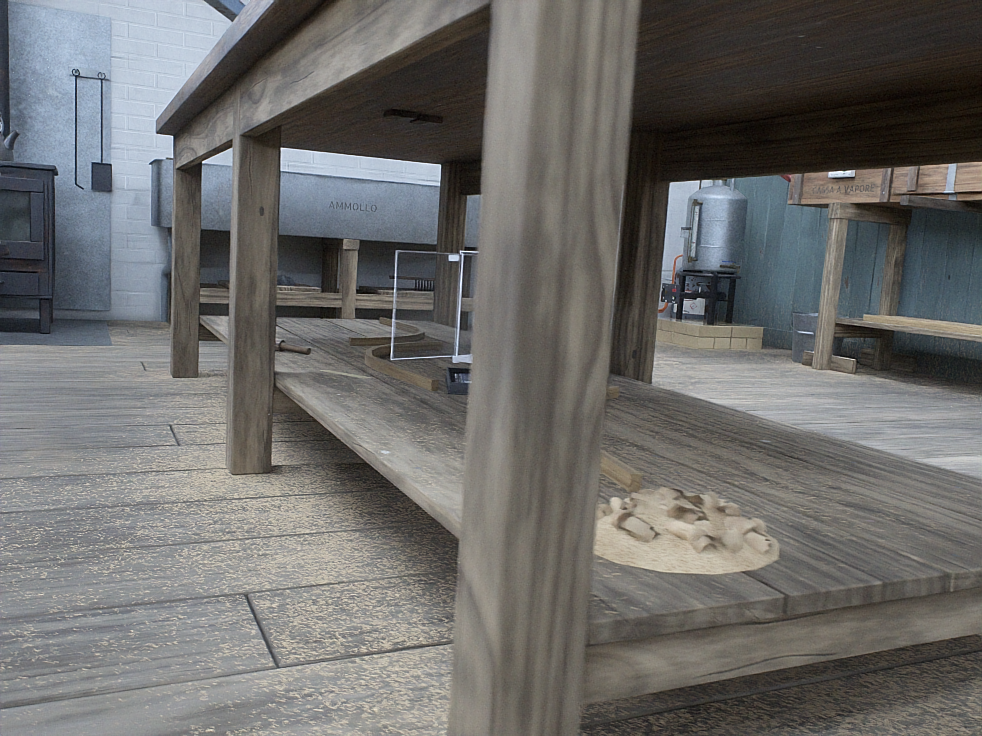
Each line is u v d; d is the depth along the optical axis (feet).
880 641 2.820
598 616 2.308
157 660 3.278
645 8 3.418
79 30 13.734
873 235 15.303
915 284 14.540
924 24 3.406
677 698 3.247
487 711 2.164
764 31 3.646
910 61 4.009
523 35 1.991
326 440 7.000
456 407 5.145
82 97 13.887
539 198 1.990
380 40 2.942
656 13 3.478
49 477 5.504
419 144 8.635
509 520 2.085
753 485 3.781
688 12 3.436
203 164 13.224
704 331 16.188
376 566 4.359
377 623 3.708
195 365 9.464
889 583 2.723
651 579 2.598
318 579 4.147
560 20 1.945
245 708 2.990
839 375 13.493
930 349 14.285
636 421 5.074
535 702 2.196
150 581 4.002
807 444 4.735
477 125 7.011
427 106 6.207
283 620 3.680
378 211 14.451
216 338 9.592
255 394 5.784
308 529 4.842
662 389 6.380
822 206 14.830
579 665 2.236
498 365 2.108
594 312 2.096
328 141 8.910
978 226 13.535
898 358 14.490
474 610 2.235
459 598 2.323
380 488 5.726
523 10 1.991
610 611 2.345
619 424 4.950
